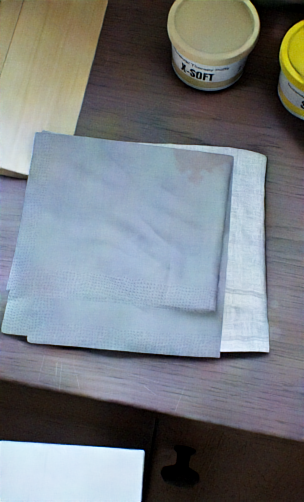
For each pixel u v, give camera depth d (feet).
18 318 2.113
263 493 2.905
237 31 2.351
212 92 2.460
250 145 2.386
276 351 2.118
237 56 2.312
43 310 2.110
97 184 2.240
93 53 2.483
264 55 2.528
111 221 2.193
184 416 2.037
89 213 2.201
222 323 2.101
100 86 2.449
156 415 2.068
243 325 2.120
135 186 2.244
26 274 2.149
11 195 2.276
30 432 2.653
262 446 2.380
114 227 2.186
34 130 2.333
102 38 2.525
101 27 2.535
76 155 2.270
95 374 2.068
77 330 2.086
